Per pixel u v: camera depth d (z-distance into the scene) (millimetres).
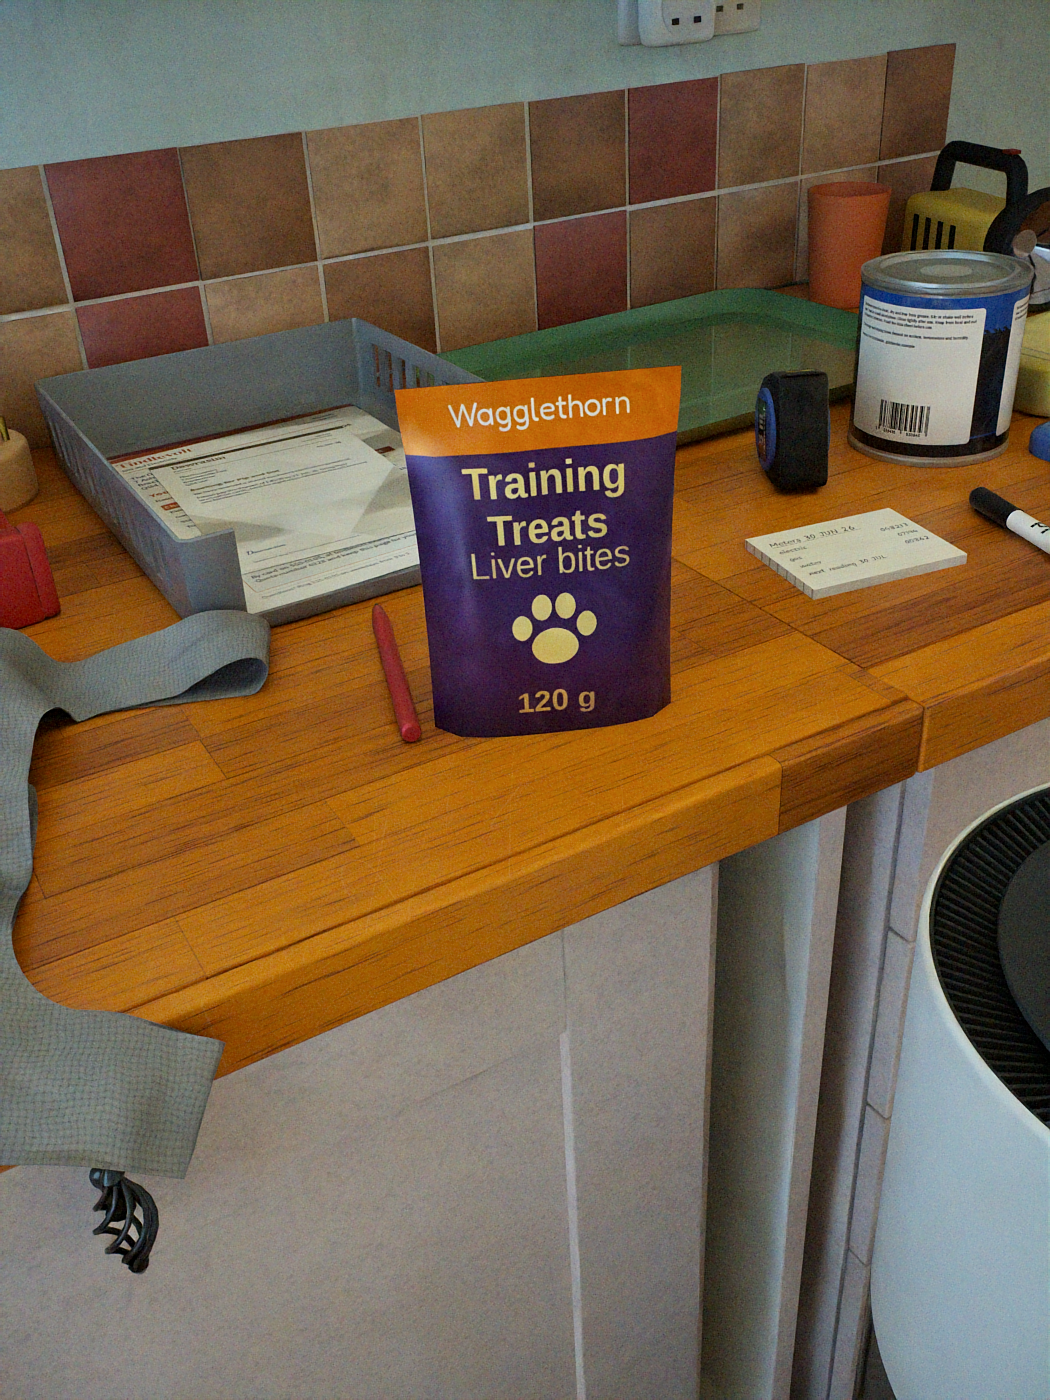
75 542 834
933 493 827
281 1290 609
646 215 1170
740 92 1164
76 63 899
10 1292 515
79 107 912
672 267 1208
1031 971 424
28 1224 505
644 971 630
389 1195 619
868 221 1159
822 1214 926
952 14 1254
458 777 583
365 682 660
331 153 1005
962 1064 393
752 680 641
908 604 700
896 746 614
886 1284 491
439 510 553
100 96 915
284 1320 619
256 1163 553
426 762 595
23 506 889
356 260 1054
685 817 560
